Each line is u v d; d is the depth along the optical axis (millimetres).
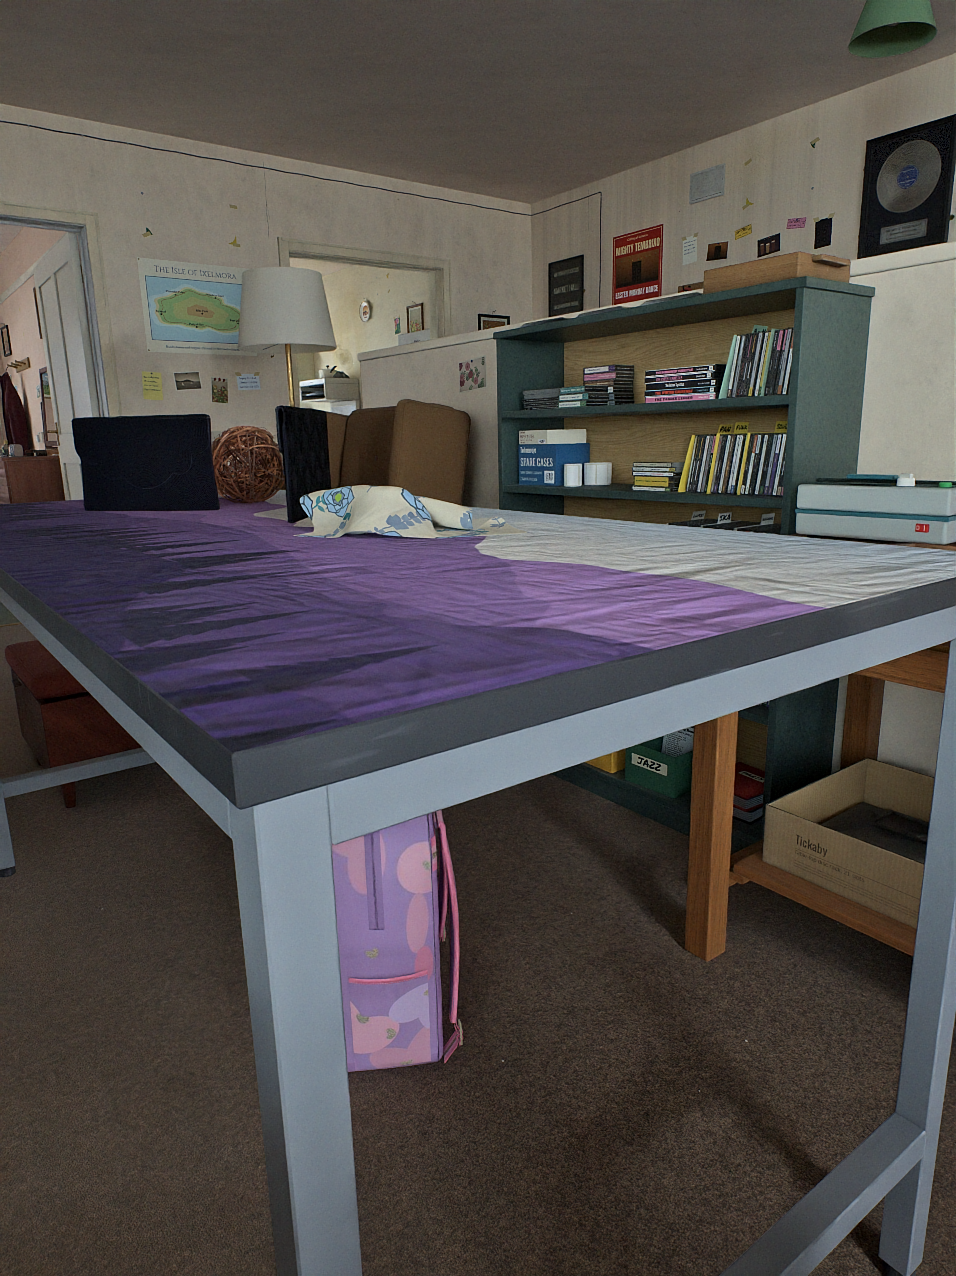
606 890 1730
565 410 2033
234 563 813
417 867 1157
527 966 1488
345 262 5242
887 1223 915
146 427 1431
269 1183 413
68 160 4172
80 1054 1299
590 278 5574
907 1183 887
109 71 3651
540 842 1940
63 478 5533
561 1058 1267
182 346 4657
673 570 712
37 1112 1188
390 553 858
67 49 3439
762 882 1431
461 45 3485
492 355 2579
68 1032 1348
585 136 4586
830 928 1580
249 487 1556
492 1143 1118
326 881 366
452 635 497
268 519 1262
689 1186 1047
